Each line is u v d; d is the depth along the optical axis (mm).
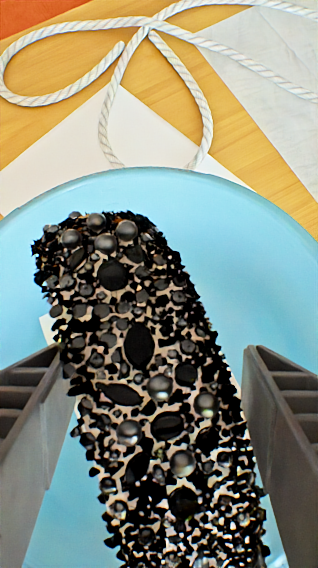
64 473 416
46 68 585
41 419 100
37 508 98
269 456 102
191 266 467
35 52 594
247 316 457
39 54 592
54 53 592
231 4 614
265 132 546
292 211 513
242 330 460
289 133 545
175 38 596
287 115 553
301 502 81
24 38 588
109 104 552
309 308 372
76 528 359
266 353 130
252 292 443
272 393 104
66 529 350
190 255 458
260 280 421
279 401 99
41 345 454
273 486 101
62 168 536
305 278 366
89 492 411
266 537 308
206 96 565
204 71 578
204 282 470
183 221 416
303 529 79
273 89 566
